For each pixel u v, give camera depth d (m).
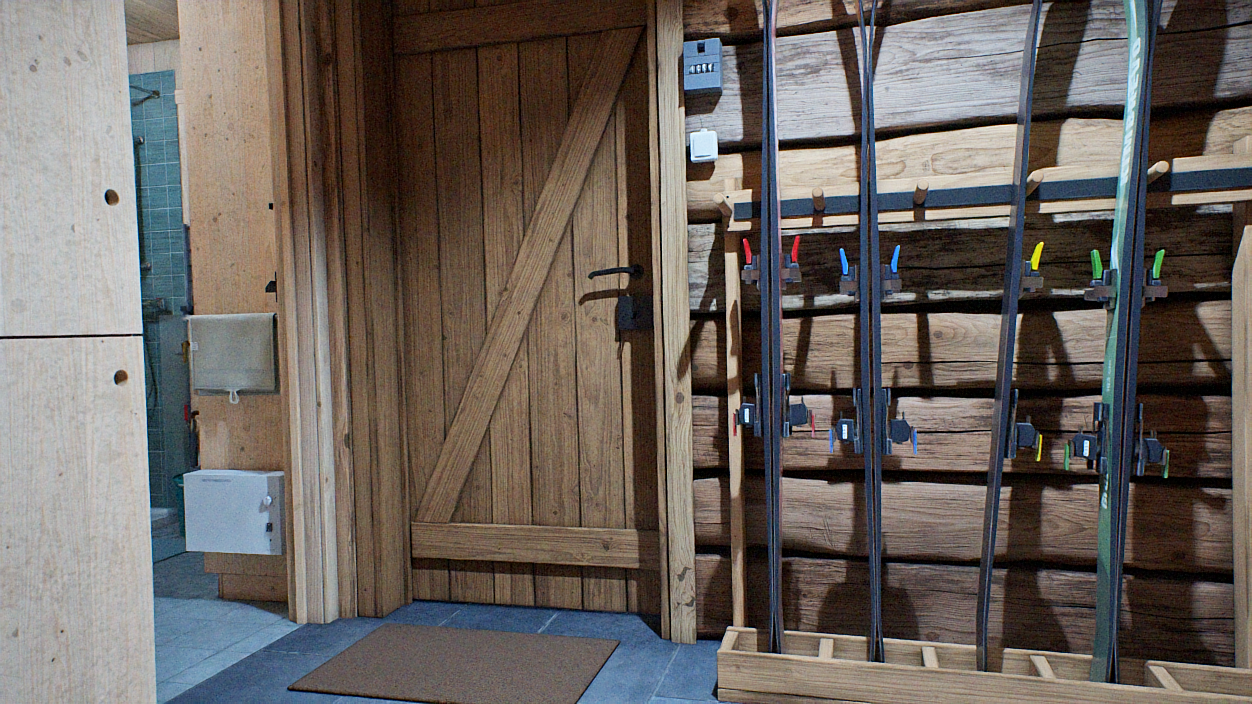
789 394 2.233
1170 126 1.951
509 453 2.571
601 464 2.496
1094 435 1.860
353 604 2.546
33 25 1.203
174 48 3.952
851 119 2.120
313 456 2.490
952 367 2.085
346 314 2.523
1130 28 1.857
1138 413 1.777
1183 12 1.927
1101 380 2.005
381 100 2.566
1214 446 1.945
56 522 1.220
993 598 2.080
